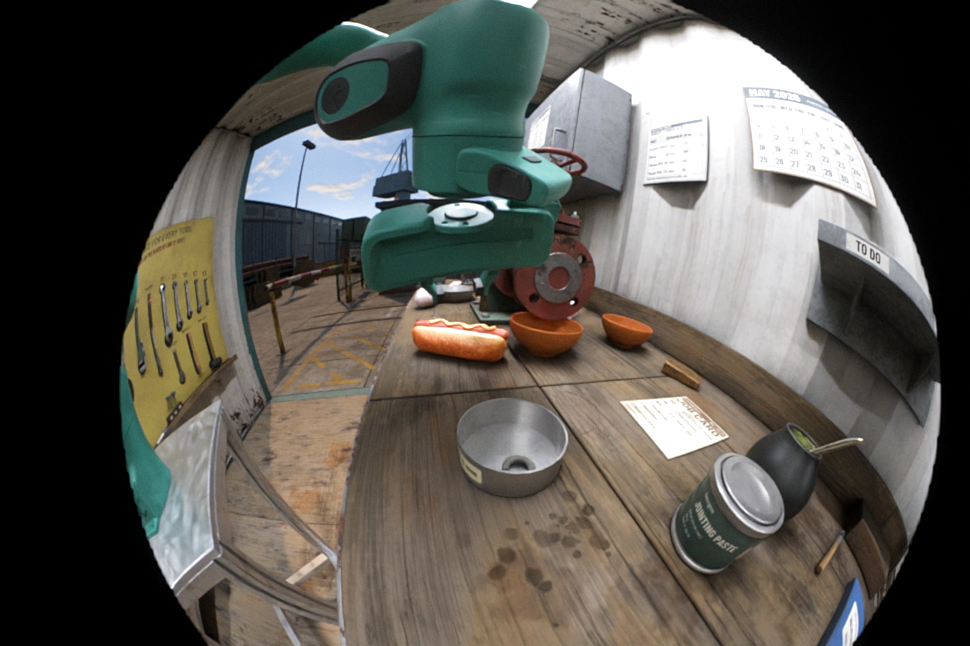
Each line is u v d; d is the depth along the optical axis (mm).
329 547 528
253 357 1013
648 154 411
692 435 248
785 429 127
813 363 204
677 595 94
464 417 189
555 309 396
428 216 150
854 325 102
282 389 1422
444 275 215
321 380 1670
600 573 115
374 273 171
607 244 748
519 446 207
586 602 97
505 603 95
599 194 653
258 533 461
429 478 163
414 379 277
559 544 133
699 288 434
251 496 583
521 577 110
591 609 93
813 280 170
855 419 121
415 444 190
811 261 160
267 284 1454
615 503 164
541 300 378
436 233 168
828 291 141
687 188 385
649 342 587
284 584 132
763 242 262
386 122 65
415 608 80
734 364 360
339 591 71
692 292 455
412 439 194
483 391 281
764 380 296
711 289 404
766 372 291
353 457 162
